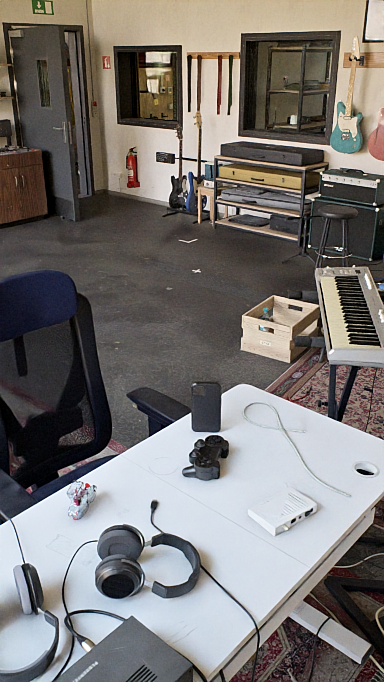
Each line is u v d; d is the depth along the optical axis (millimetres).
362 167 5933
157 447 1668
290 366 3845
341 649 1927
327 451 1650
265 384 3636
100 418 2039
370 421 3259
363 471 2832
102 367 3839
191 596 1209
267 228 6548
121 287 5158
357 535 1495
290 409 1845
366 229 5685
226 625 1148
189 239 6492
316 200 5920
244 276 5406
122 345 4129
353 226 5762
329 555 1392
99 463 2024
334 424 1770
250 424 1771
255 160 6260
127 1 7244
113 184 8474
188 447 1668
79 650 1100
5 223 6919
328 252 6055
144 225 7029
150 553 1314
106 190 8605
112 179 8454
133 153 8008
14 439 1835
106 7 7499
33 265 5702
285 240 6449
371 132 5760
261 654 1995
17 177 6798
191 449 1659
